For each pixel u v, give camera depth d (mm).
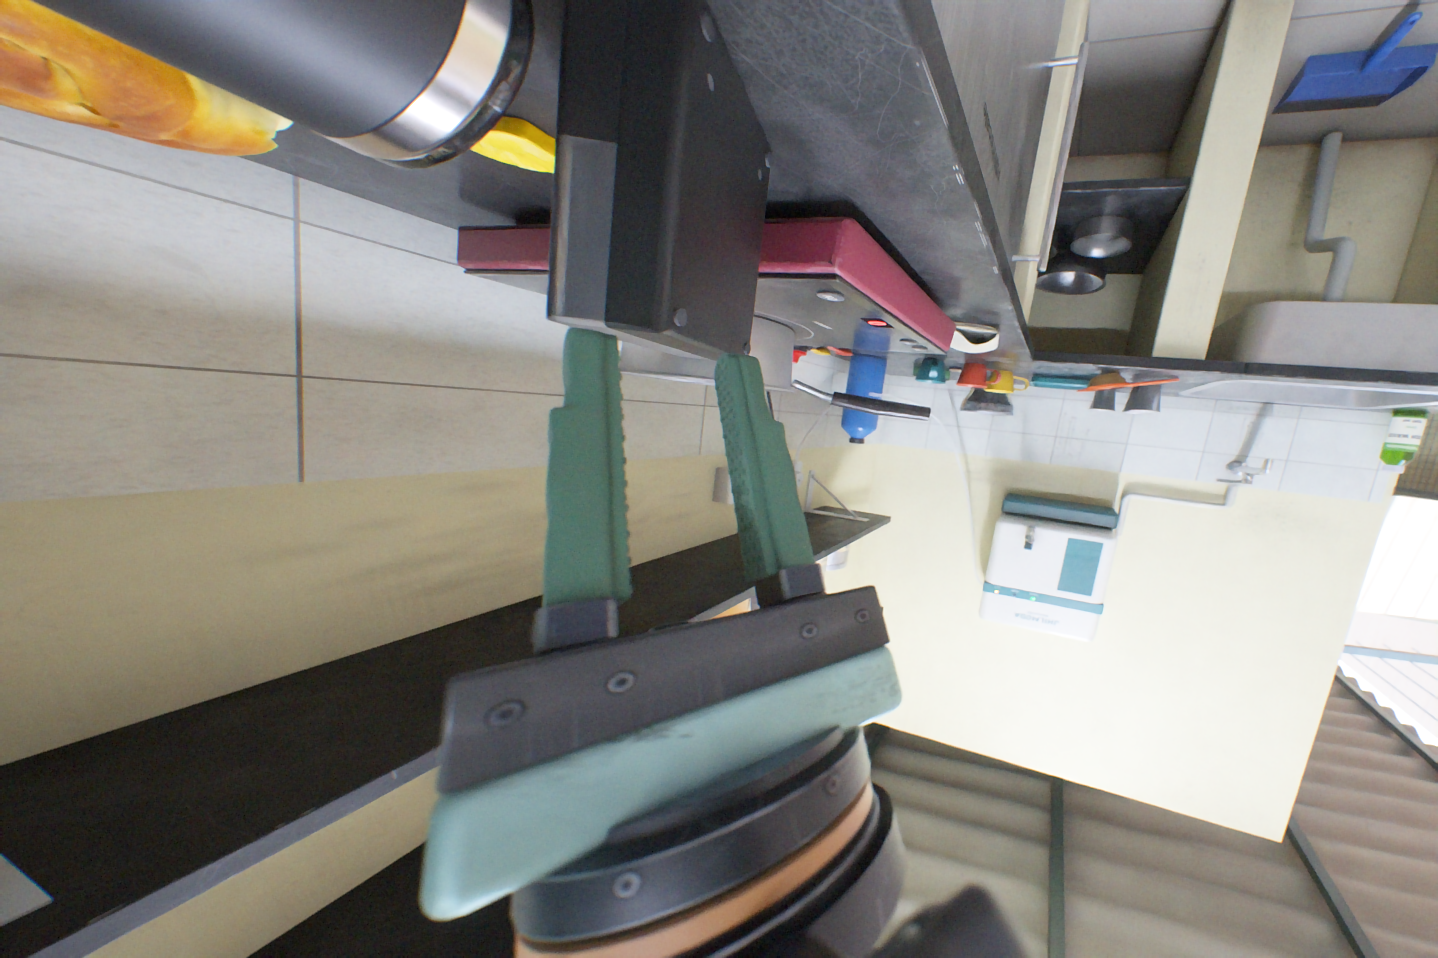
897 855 87
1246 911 1304
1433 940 1256
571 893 65
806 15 145
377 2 101
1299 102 971
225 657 336
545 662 76
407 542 420
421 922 411
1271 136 1092
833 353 1022
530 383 482
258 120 216
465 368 427
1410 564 2763
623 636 472
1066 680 1380
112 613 291
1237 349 846
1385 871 1441
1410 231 1067
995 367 982
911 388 1429
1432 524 2717
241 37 97
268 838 244
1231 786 1277
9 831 232
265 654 354
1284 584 1199
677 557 714
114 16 91
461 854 61
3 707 265
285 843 251
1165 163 1193
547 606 87
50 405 256
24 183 239
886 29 147
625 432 599
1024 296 726
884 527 1504
